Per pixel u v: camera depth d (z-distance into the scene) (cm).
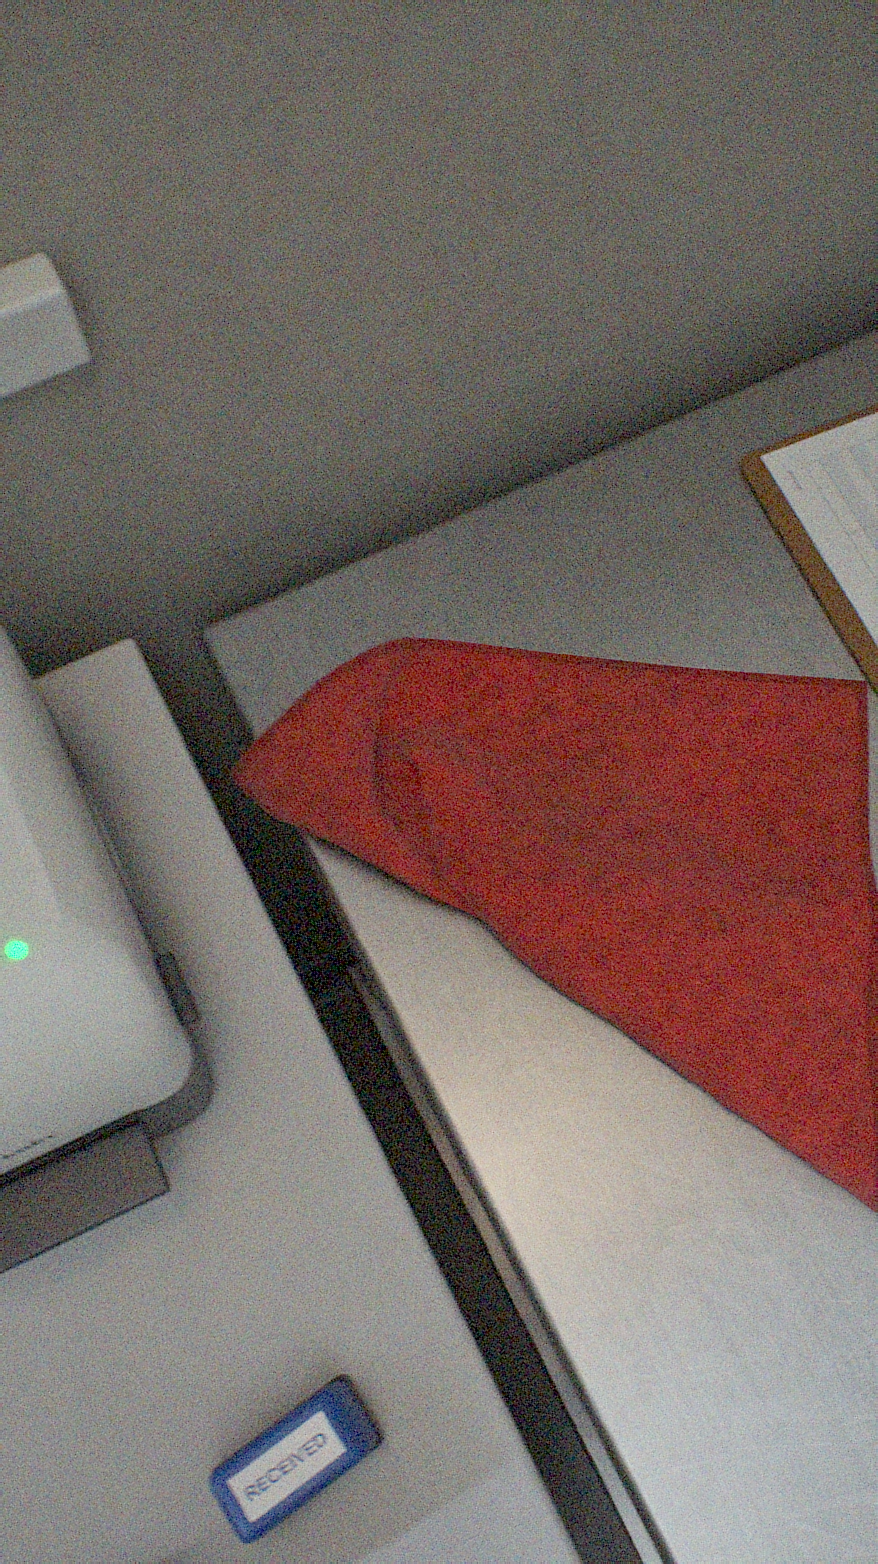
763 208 65.9
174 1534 51.8
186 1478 52.5
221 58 44.6
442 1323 54.5
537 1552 51.5
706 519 70.8
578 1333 56.2
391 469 70.1
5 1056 44.7
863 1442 54.6
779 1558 53.1
